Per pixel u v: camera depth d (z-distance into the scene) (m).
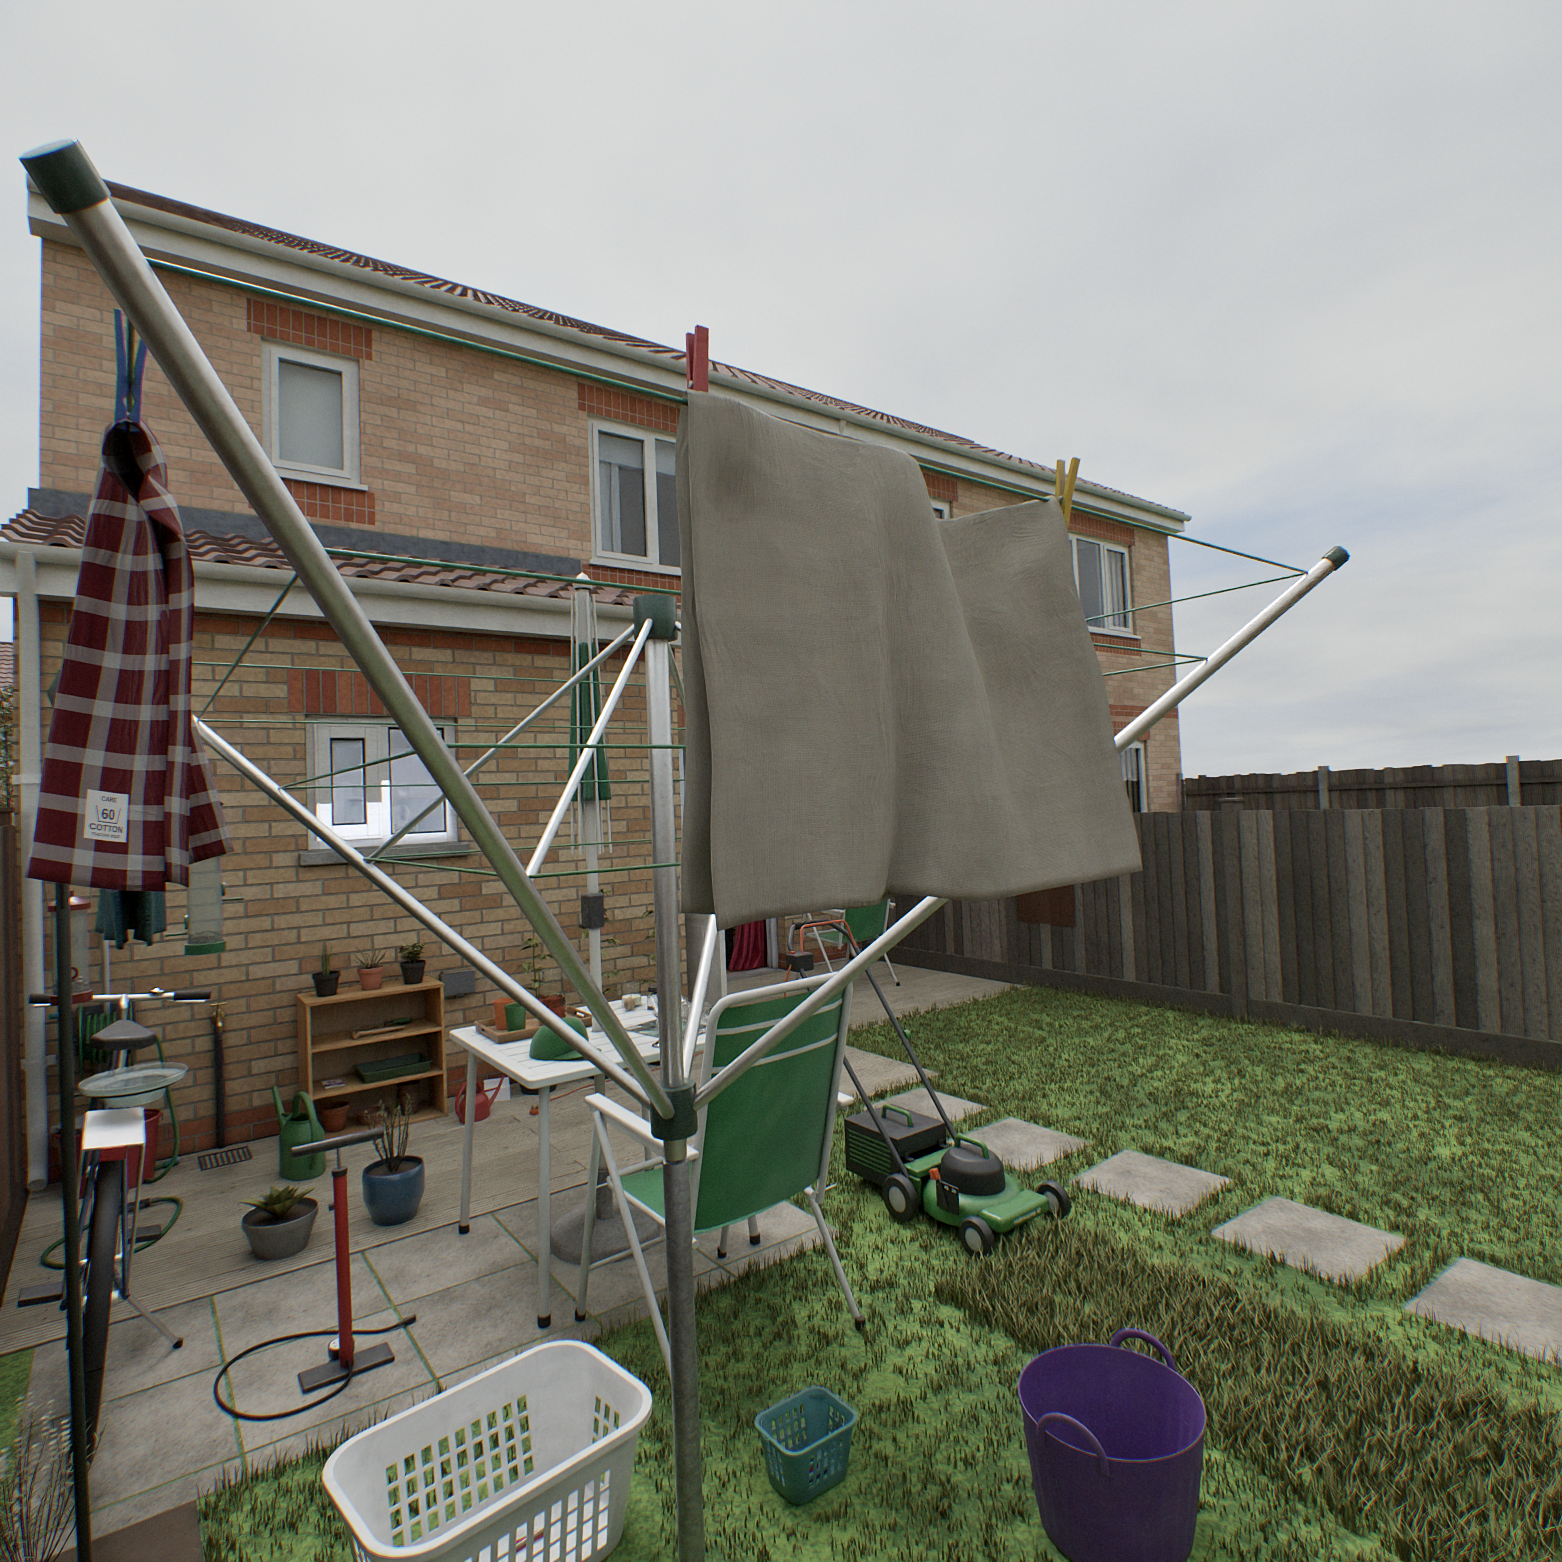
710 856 0.633
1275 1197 3.175
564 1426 1.989
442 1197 3.476
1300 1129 3.798
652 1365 2.376
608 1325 2.565
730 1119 2.230
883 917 7.091
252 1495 1.945
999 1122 4.044
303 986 4.344
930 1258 2.877
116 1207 2.017
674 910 1.297
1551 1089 4.071
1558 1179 3.152
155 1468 2.030
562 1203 3.387
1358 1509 1.770
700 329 0.613
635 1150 3.891
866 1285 2.690
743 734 0.624
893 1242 2.976
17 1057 3.457
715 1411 2.178
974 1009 6.174
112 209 0.407
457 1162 3.826
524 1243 3.079
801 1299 2.670
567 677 5.254
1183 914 5.877
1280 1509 1.795
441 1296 2.751
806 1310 2.610
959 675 0.718
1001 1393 2.203
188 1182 3.697
